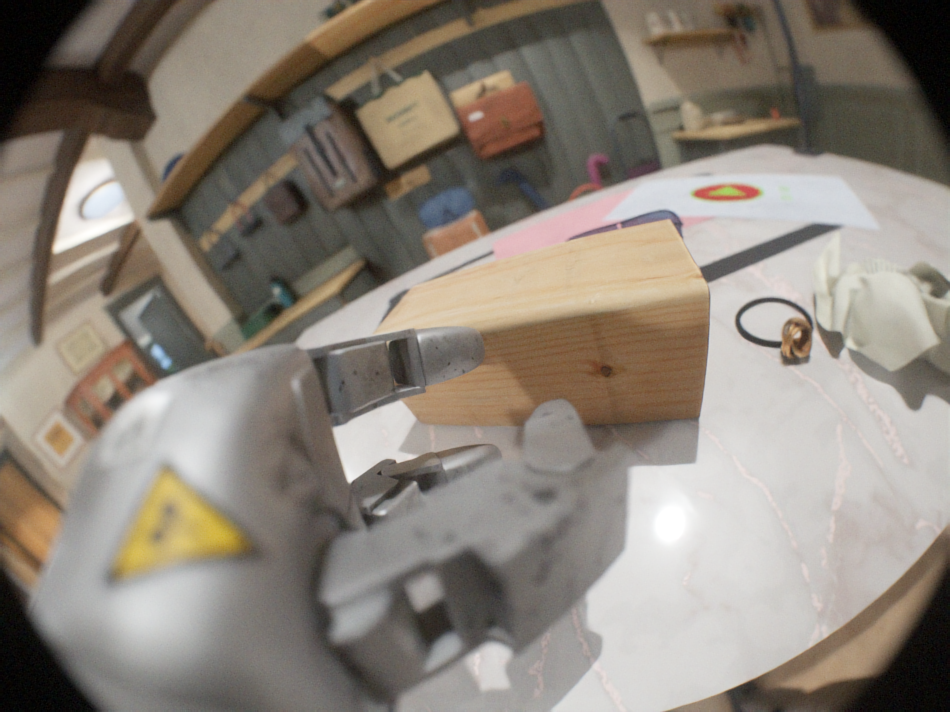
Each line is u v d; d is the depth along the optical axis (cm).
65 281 132.0
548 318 13.2
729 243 24.6
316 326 76.8
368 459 24.5
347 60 89.8
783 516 7.9
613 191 56.1
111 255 192.9
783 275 17.6
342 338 55.4
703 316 10.2
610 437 16.4
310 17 73.8
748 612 6.1
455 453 13.1
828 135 81.7
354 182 107.9
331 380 8.8
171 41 56.8
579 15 79.3
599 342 13.1
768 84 81.9
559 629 9.6
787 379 12.2
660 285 10.9
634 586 9.7
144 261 289.7
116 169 82.1
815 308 13.7
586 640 8.7
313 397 5.9
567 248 17.5
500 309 15.3
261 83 75.3
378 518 9.2
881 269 8.6
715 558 8.7
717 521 9.8
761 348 14.7
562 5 76.8
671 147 115.8
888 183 14.2
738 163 42.5
